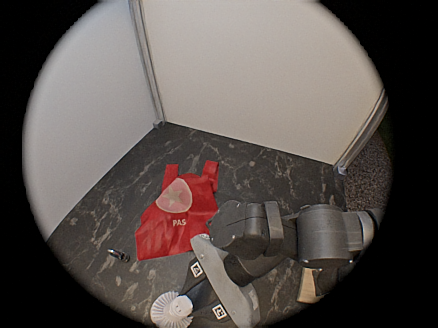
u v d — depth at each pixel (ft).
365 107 1.577
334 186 1.995
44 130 1.342
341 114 1.758
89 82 1.648
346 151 1.938
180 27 1.828
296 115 2.014
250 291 0.681
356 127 1.768
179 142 2.658
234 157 2.400
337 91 1.621
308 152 2.300
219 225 0.633
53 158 1.495
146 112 2.671
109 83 1.887
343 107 1.698
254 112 2.232
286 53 1.598
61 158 1.580
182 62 2.144
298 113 1.985
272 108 2.087
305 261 0.456
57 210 1.634
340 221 0.478
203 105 2.496
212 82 2.178
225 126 2.602
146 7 1.780
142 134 2.732
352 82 1.490
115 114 2.114
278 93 1.925
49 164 1.465
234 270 0.673
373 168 5.727
